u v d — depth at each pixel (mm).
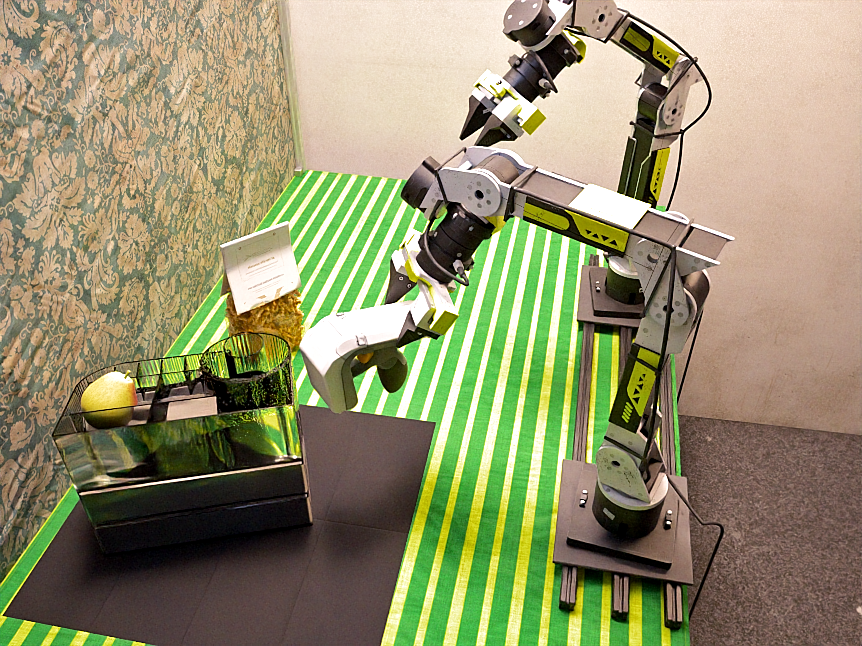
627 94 1843
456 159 2021
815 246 2009
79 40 1064
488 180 871
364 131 2014
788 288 2100
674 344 865
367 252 1686
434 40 1838
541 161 1987
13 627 997
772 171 1903
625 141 1917
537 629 1001
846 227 1962
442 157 2024
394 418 1296
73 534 1110
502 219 956
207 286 1555
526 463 1221
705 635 1861
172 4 1288
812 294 2099
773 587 1964
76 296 1134
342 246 1705
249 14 1581
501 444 1252
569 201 858
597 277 1546
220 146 1531
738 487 2217
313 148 2068
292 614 1015
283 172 1881
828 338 2179
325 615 1015
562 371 1389
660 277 818
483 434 1269
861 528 2106
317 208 1832
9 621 1003
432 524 1129
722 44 1738
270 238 1300
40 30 985
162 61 1281
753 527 2109
